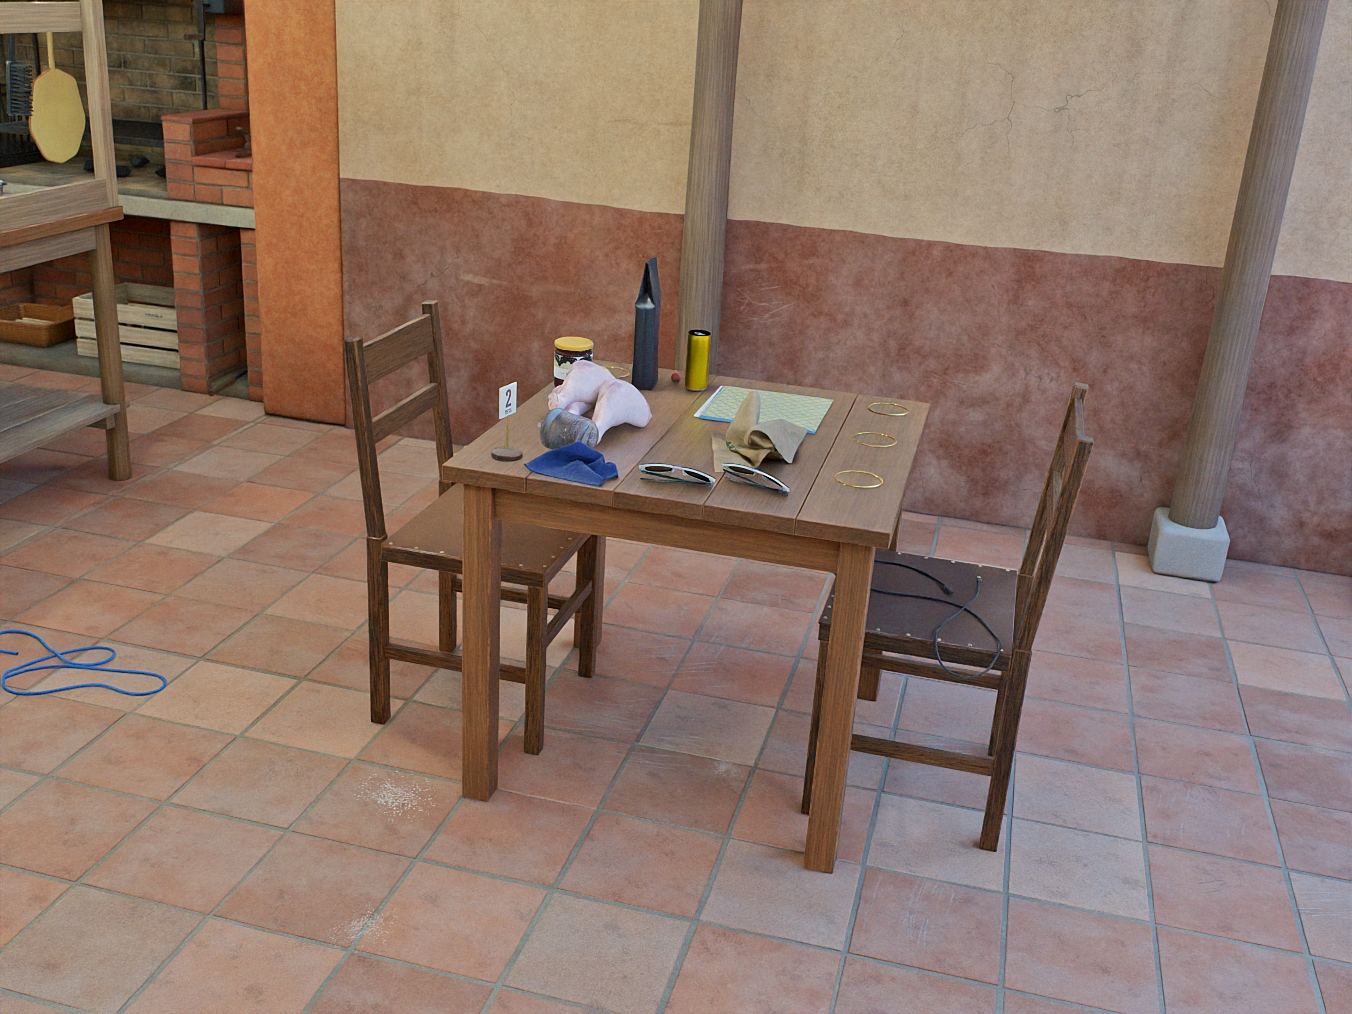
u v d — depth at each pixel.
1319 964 2.501
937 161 4.173
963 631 2.689
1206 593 4.079
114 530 4.024
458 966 2.359
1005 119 4.081
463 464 2.556
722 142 4.138
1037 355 4.293
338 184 4.718
